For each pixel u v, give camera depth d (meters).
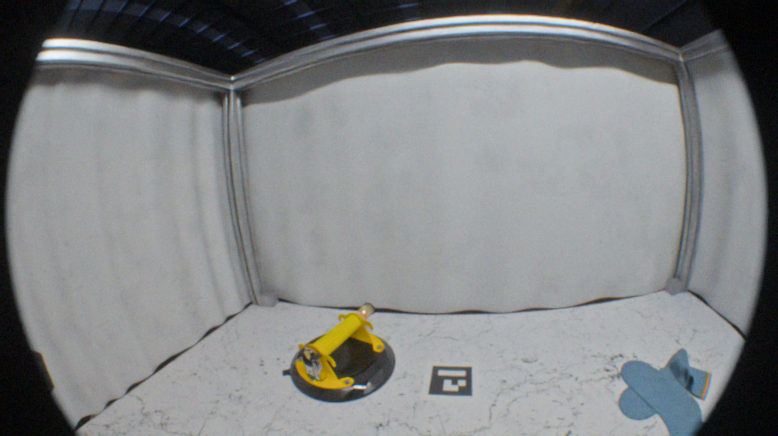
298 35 14.101
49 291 0.137
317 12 11.984
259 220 0.657
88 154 0.236
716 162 0.247
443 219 0.531
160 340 0.370
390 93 0.518
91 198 0.249
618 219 0.443
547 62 0.423
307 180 0.601
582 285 0.481
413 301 0.588
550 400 0.265
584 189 0.451
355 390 0.341
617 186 0.430
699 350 0.172
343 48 0.469
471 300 0.565
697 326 0.226
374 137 0.543
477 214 0.524
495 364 0.376
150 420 0.202
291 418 0.289
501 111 0.470
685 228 0.360
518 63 0.437
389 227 0.577
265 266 0.688
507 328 0.471
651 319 0.335
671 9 2.014
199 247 0.512
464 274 0.553
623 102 0.385
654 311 0.352
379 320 0.568
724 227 0.227
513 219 0.496
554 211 0.479
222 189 0.599
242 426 0.258
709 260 0.281
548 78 0.430
